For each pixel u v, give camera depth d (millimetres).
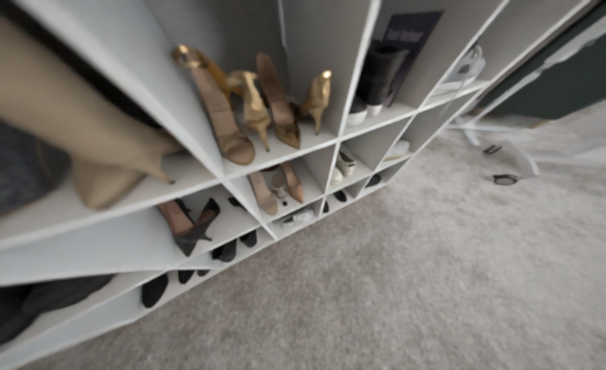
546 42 1390
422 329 673
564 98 1412
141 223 467
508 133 1537
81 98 191
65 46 370
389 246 872
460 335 673
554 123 1587
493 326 698
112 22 185
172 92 235
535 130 1540
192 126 248
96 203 250
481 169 1255
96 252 365
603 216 1015
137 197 275
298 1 348
